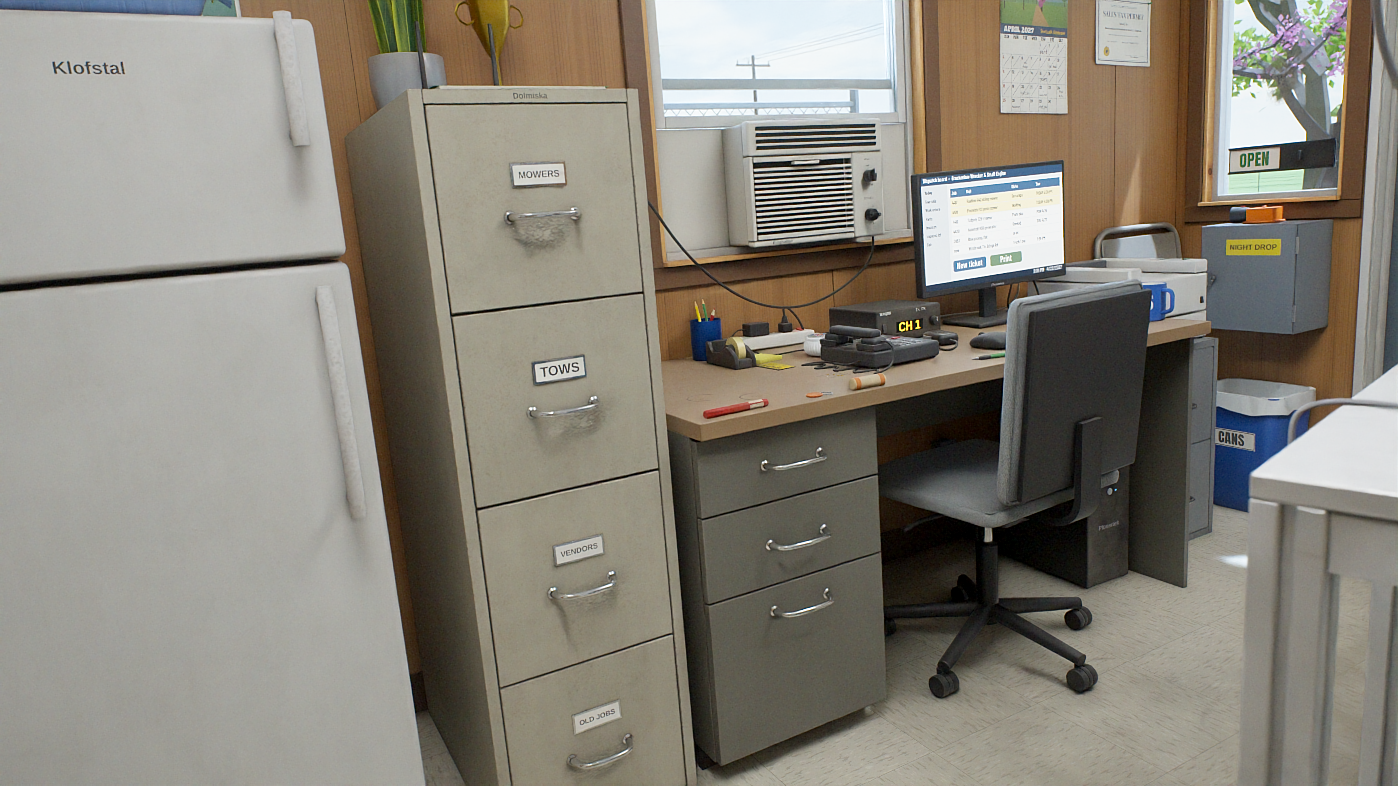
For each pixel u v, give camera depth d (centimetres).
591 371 153.6
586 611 159.0
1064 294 181.4
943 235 241.7
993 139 279.9
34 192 113.4
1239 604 235.4
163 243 120.9
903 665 217.7
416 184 137.3
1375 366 283.2
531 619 154.0
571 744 160.9
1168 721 187.1
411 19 178.5
